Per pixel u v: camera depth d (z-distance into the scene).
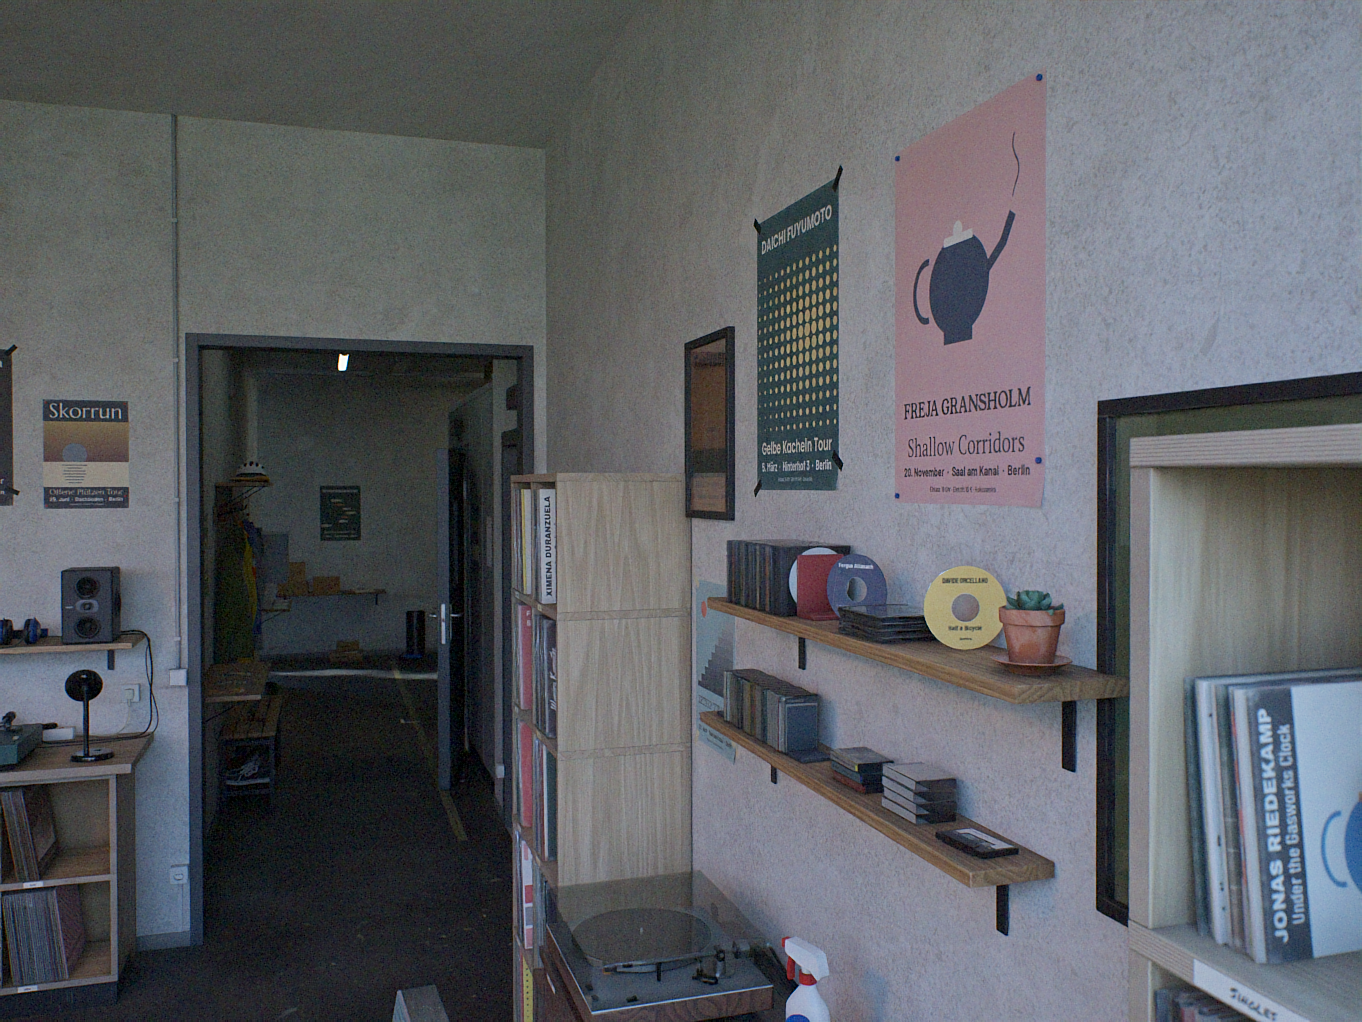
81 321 4.347
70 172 4.329
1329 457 0.665
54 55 3.822
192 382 4.465
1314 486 0.857
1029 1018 1.564
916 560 1.855
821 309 2.199
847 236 2.090
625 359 3.624
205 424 5.768
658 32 3.248
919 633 1.668
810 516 2.257
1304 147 1.118
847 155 2.088
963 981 1.726
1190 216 1.265
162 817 4.458
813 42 2.229
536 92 4.190
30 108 4.285
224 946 4.486
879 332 1.973
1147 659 0.815
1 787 3.848
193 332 4.471
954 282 1.736
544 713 3.073
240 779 6.409
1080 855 1.457
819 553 2.015
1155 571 0.813
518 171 4.862
